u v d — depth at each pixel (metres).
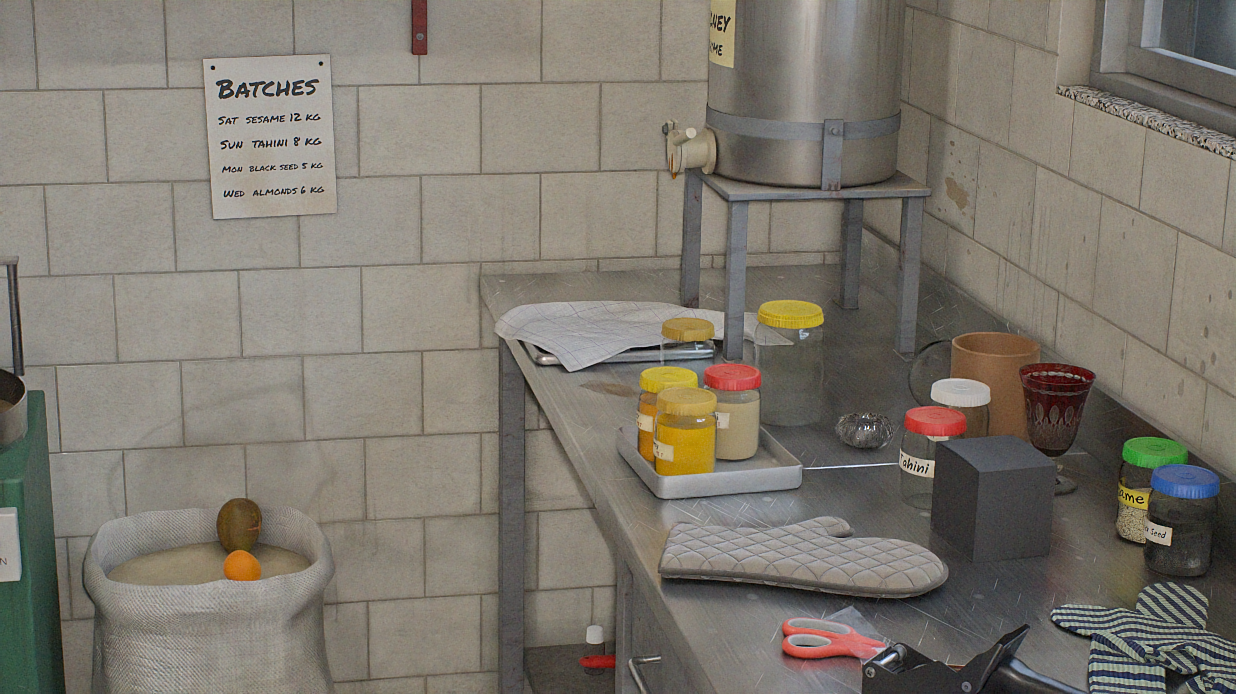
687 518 2.201
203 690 2.933
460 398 3.321
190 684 2.930
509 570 3.369
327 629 3.391
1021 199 2.643
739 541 2.063
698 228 2.999
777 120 2.728
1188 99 2.301
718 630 1.911
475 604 3.434
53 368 3.167
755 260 3.359
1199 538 2.045
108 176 3.100
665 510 2.224
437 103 3.173
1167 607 1.968
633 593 2.325
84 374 3.180
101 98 3.063
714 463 2.296
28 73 3.030
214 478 3.274
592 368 2.756
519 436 3.304
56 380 3.175
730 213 2.736
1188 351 2.201
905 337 2.835
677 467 2.271
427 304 3.264
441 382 3.307
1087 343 2.459
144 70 3.064
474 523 3.390
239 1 3.064
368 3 3.105
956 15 2.845
